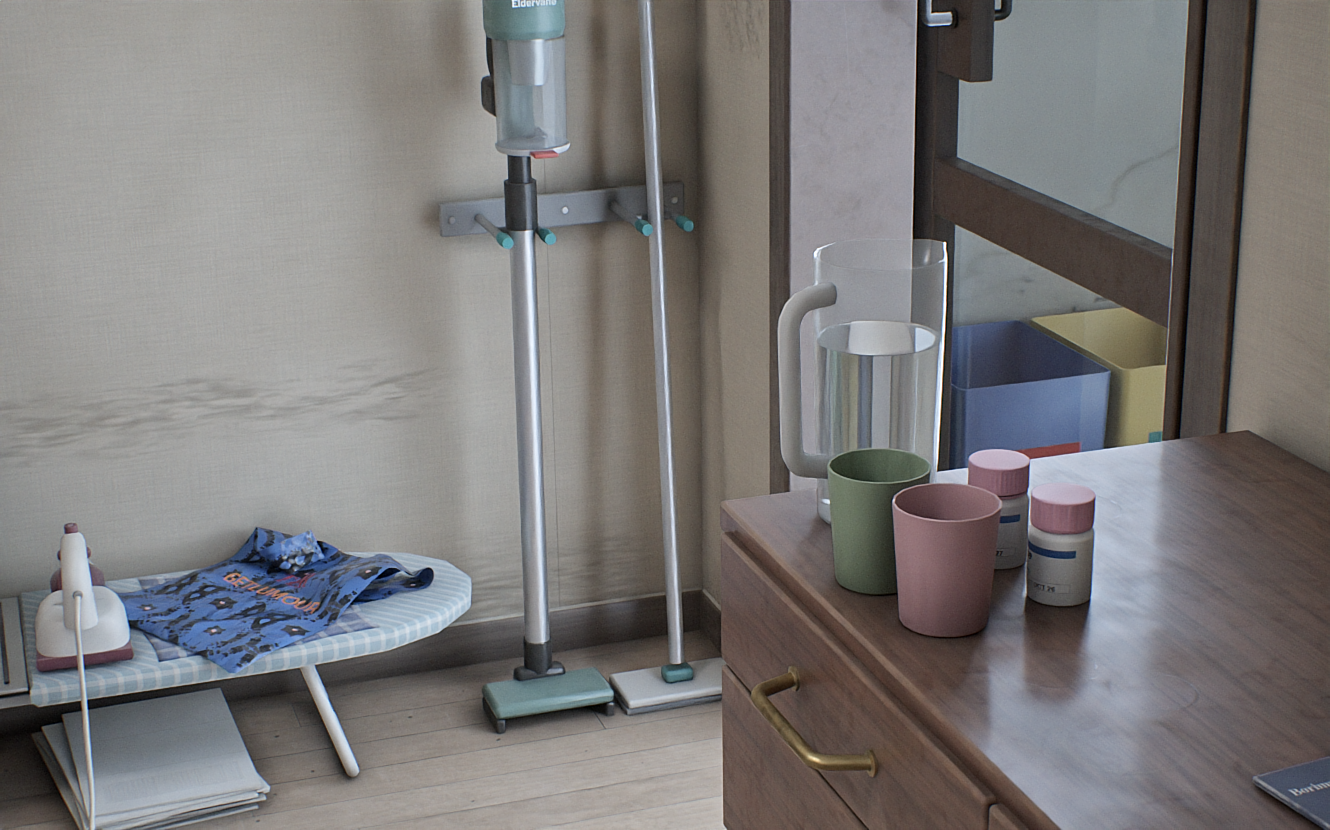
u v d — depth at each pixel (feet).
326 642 8.654
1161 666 4.233
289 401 9.396
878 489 4.490
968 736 3.965
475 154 9.325
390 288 9.386
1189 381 5.863
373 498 9.657
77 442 9.155
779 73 8.506
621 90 9.446
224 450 9.370
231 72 8.891
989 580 4.375
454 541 9.845
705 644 10.207
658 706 9.540
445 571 9.316
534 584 9.448
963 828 3.938
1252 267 5.552
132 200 8.921
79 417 9.125
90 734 9.178
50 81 8.675
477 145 9.315
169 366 9.181
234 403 9.321
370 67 9.066
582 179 9.513
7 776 9.074
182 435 9.291
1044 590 4.516
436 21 9.096
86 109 8.752
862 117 8.522
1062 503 4.447
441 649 9.964
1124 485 5.197
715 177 9.454
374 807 8.761
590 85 9.395
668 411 9.377
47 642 8.350
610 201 9.474
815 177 8.536
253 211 9.094
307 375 9.386
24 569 9.249
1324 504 5.052
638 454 10.006
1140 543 4.843
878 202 8.656
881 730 4.263
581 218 9.455
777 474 9.072
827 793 4.599
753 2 8.757
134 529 9.350
